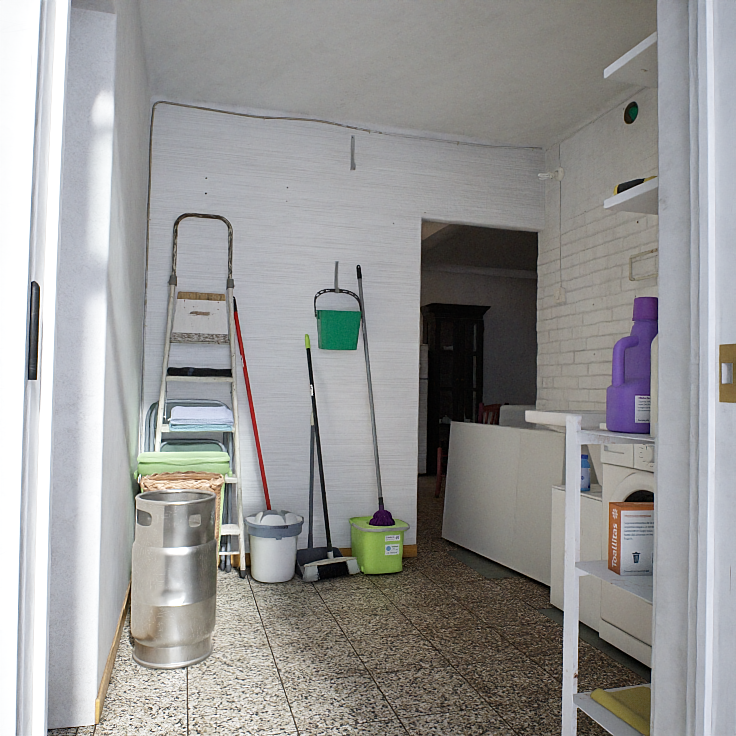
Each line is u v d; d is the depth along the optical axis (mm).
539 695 2075
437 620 2745
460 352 7626
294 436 3610
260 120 3599
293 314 3624
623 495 2351
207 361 3491
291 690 2082
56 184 685
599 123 3538
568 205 3818
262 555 3220
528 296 8364
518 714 1950
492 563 3668
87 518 1847
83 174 1866
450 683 2153
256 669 2233
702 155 929
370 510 3718
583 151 3678
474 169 3948
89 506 1849
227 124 3549
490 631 2628
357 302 3726
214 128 3531
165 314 3436
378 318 3759
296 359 3623
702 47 931
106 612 2073
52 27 678
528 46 2877
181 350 3456
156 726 1839
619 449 2459
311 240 3661
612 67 1300
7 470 581
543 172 4075
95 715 1839
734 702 861
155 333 3421
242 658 2321
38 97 626
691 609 942
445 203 3889
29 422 636
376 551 3377
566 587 1359
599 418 2595
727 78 901
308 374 3639
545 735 1831
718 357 908
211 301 3415
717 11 920
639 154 3213
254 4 2594
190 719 1884
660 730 1036
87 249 1864
